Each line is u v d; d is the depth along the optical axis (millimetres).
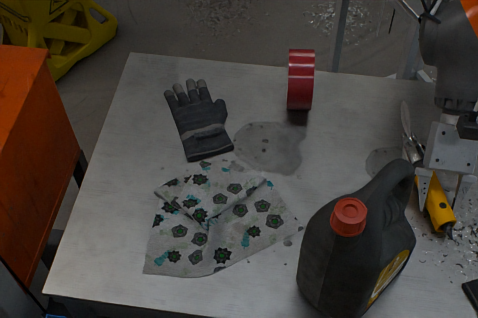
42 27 2271
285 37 2593
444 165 1017
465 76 947
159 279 1028
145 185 1129
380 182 798
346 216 758
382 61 2508
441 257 1039
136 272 1036
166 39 2601
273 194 1111
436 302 996
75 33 2432
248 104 1228
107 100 2425
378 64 2500
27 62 1228
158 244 1062
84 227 1084
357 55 2529
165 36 2611
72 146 1447
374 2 2698
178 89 1242
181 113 1199
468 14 917
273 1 2714
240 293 1012
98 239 1071
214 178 1128
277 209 1094
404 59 1568
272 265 1038
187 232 1073
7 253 1195
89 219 1093
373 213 797
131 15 2684
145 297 1011
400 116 1204
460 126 933
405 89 1241
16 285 1042
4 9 2262
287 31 2612
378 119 1201
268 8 2691
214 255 1043
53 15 2281
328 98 1233
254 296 1008
